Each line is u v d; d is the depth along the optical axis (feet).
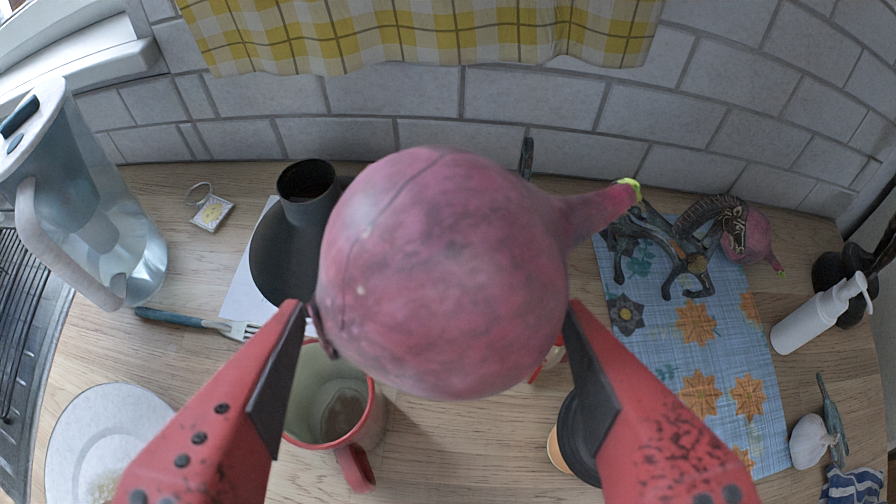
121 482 0.177
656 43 1.069
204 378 1.188
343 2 0.837
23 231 0.638
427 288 0.274
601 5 0.814
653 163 1.508
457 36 0.918
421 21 0.891
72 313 1.277
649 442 0.227
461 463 1.086
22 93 1.092
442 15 0.865
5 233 1.443
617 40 0.882
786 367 1.200
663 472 0.205
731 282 1.387
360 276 0.291
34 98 0.697
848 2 0.666
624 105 1.297
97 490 0.917
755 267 1.433
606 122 1.374
